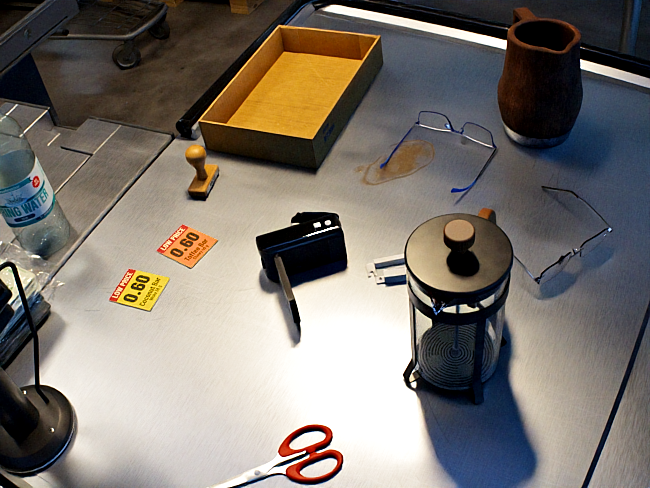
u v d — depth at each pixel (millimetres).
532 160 1052
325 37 1277
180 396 858
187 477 782
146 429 831
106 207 1098
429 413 797
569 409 772
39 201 978
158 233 1055
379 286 931
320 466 772
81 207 1106
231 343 902
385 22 1372
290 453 781
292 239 926
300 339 892
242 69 1214
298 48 1319
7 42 1759
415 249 706
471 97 1174
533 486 718
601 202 976
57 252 1045
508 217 981
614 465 729
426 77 1228
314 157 1084
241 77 1217
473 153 1079
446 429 780
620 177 1004
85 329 949
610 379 788
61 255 1039
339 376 848
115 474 795
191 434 820
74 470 804
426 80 1222
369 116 1173
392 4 1355
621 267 894
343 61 1288
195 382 869
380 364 851
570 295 877
